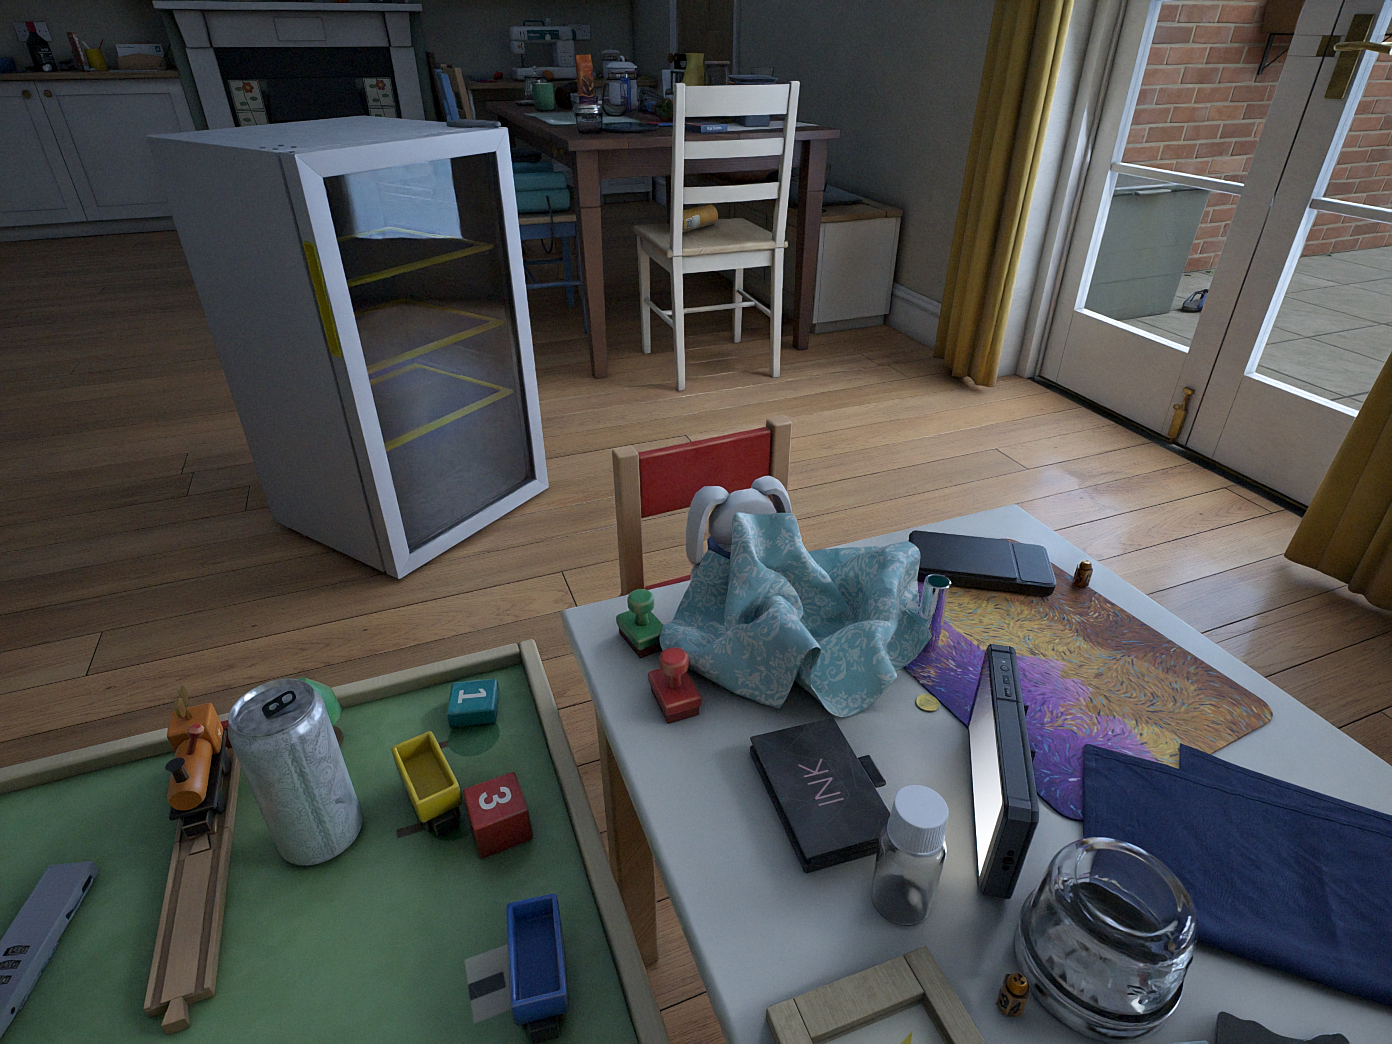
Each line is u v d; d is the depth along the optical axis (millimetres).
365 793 706
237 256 1489
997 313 2495
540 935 568
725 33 4103
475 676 833
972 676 689
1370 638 1585
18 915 590
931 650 711
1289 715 654
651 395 2614
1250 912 502
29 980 557
